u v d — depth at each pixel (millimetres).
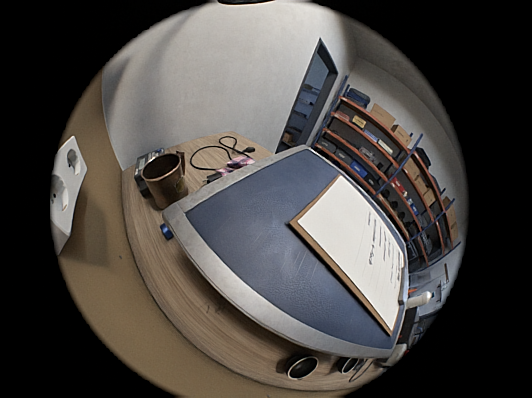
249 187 145
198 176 367
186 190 296
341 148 2164
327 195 167
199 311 154
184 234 89
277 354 114
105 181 130
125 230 181
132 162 347
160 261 189
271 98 730
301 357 90
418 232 1021
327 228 126
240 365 83
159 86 206
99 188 98
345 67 732
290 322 63
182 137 514
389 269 105
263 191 146
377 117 1034
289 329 59
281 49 326
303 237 113
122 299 51
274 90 671
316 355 104
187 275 194
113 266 75
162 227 204
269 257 99
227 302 183
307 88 1696
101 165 109
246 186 145
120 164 284
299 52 380
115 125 158
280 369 79
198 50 158
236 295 72
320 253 105
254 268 90
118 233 140
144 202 254
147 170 210
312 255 109
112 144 192
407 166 980
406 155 973
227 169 401
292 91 785
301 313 71
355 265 102
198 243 89
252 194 139
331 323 63
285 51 350
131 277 110
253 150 538
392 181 1375
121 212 194
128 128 228
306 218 127
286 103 885
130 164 342
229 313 169
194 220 102
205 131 602
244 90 536
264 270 91
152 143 390
